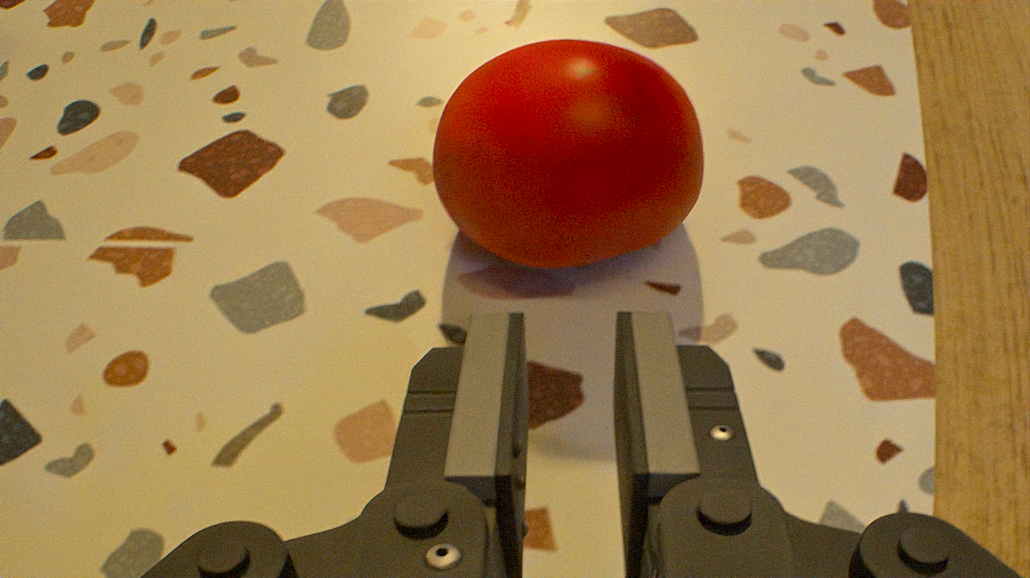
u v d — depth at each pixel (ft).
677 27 0.676
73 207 0.591
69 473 0.549
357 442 0.574
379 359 0.587
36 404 0.556
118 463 0.554
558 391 0.594
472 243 0.612
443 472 0.301
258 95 0.626
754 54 0.677
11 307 0.569
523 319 0.365
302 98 0.628
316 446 0.571
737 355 0.612
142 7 0.639
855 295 0.632
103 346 0.570
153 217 0.595
